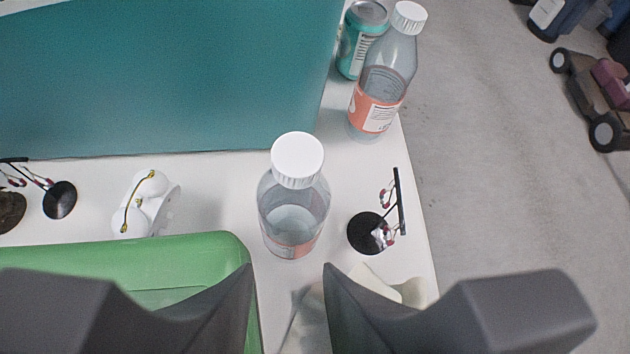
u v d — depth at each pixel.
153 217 0.284
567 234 1.265
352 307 0.087
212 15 0.216
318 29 0.243
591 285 1.161
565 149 1.501
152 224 0.287
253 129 0.366
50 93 0.256
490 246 1.198
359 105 0.387
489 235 1.219
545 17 1.785
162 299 0.169
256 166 0.416
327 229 0.389
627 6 1.914
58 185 0.362
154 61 0.249
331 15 0.236
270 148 0.414
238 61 0.264
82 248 0.177
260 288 0.348
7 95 0.242
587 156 1.507
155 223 0.296
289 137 0.199
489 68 1.698
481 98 1.570
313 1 0.216
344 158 0.437
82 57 0.227
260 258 0.363
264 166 0.418
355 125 0.420
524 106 1.598
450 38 1.772
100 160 0.391
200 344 0.062
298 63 0.275
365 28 0.404
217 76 0.278
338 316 0.107
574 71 1.676
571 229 1.280
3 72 0.215
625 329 1.073
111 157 0.396
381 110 0.375
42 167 0.374
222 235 0.196
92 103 0.283
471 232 1.217
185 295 0.172
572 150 1.507
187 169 0.402
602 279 1.180
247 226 0.379
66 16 0.187
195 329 0.062
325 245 0.380
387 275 0.371
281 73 0.285
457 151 1.389
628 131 1.322
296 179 0.190
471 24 1.886
